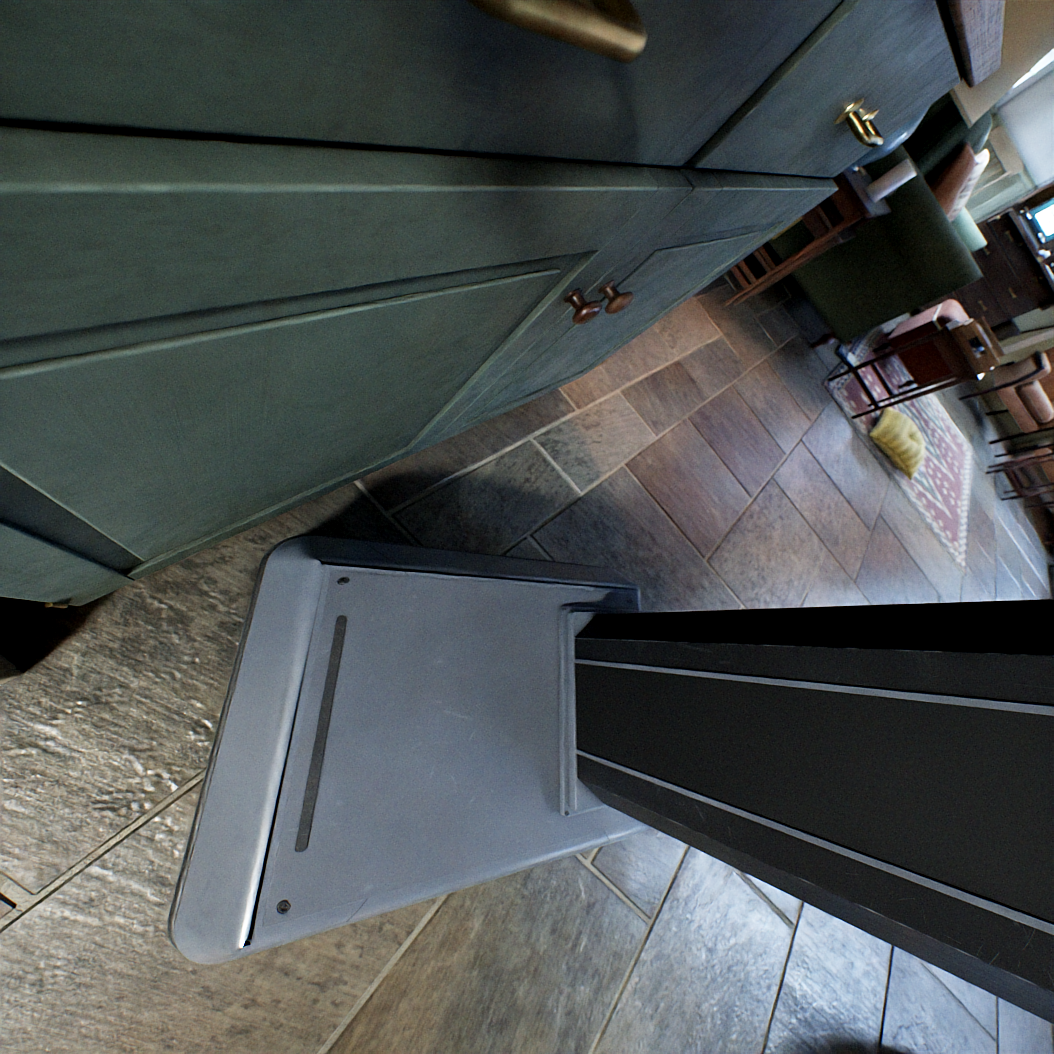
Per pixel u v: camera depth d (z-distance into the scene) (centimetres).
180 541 45.1
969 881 23.9
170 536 41.4
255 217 13.2
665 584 110.0
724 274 193.5
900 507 219.6
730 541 131.0
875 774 28.2
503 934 66.4
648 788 42.3
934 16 28.5
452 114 15.2
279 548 49.0
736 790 35.3
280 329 19.7
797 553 150.1
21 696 48.6
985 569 265.1
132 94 10.0
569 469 104.7
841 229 145.9
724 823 35.6
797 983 92.8
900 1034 104.2
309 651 42.1
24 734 47.8
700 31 18.0
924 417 300.1
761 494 149.7
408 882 40.5
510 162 19.3
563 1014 67.3
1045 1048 135.4
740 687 36.9
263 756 39.3
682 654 42.4
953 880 24.4
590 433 112.8
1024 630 25.3
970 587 238.8
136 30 9.0
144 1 8.7
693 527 123.5
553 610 58.4
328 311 20.8
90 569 36.6
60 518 26.3
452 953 62.2
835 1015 95.5
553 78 16.2
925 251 172.6
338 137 13.7
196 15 9.3
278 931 35.0
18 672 48.1
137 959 47.1
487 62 14.1
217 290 15.1
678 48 18.3
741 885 93.1
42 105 9.3
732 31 19.1
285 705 40.2
